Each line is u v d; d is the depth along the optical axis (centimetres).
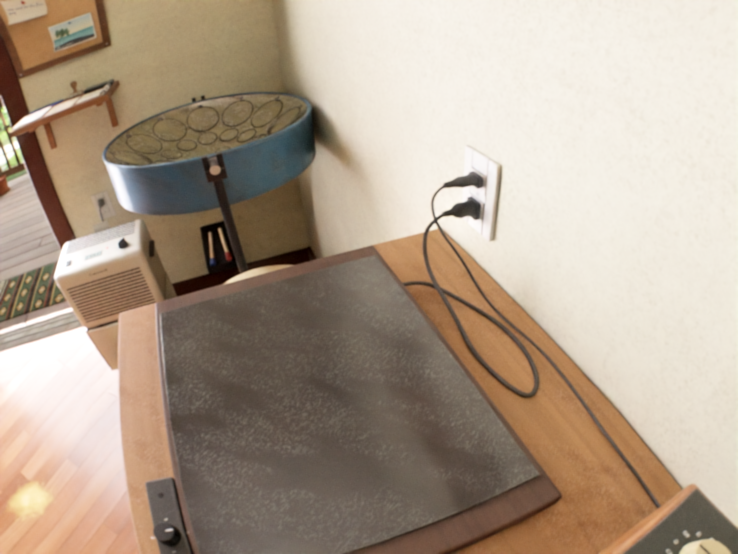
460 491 33.5
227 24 127.3
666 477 33.6
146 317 56.8
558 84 36.2
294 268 59.0
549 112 38.9
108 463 122.8
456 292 57.5
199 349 47.8
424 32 53.9
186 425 39.8
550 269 47.3
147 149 116.6
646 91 27.2
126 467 38.6
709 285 27.4
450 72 52.2
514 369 47.0
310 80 114.4
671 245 30.4
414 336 47.9
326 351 46.9
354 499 33.6
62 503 107.4
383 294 53.5
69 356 161.9
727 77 20.0
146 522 33.7
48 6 96.4
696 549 17.1
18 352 163.3
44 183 132.4
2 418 132.8
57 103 114.2
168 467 39.0
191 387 43.6
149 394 46.4
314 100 116.9
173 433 39.0
